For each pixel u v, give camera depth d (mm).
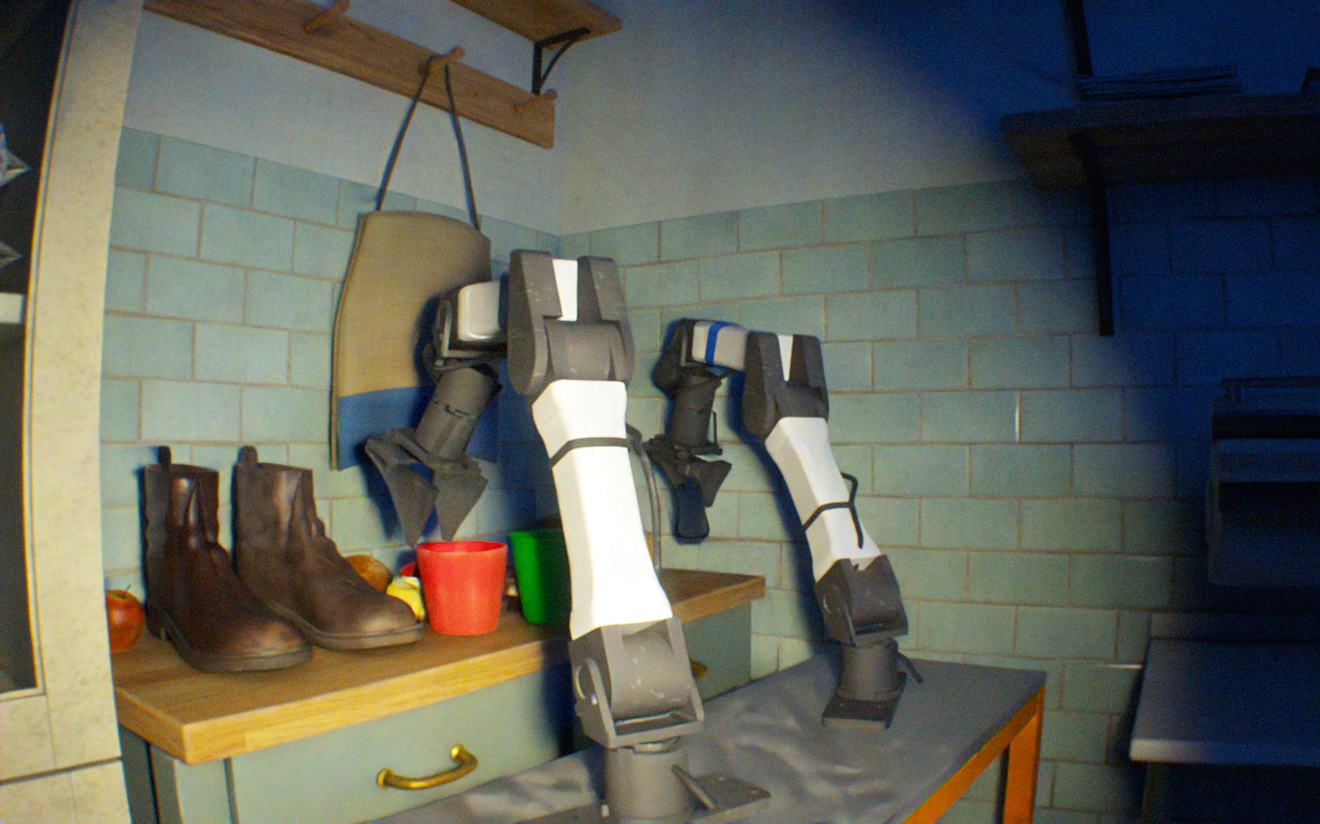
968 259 1284
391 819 619
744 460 1469
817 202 1411
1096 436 1183
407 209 1350
